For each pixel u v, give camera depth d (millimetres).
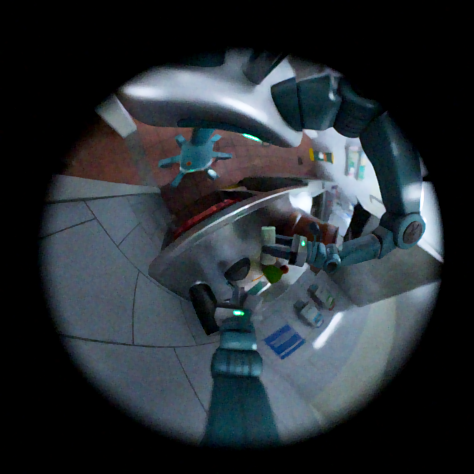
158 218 439
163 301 188
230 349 80
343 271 369
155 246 308
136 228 181
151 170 345
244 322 120
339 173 842
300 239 251
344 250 137
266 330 505
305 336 340
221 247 307
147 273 182
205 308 248
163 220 528
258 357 61
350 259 116
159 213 478
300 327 421
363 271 175
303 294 609
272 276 460
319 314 367
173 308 212
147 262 206
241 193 559
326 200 722
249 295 117
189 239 225
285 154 936
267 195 296
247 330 122
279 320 535
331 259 163
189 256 259
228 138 510
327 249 193
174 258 224
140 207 220
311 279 664
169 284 259
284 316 545
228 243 313
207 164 526
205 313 234
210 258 306
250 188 899
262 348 390
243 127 65
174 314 194
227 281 422
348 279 319
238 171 916
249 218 303
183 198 799
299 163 1184
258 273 536
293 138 81
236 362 51
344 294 378
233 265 352
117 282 51
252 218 309
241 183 1046
